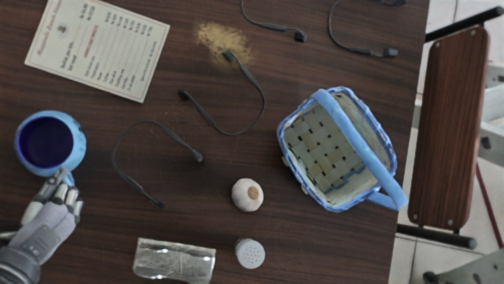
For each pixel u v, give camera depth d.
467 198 0.869
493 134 1.182
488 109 1.473
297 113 0.782
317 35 0.925
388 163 0.826
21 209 0.823
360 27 0.940
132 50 0.869
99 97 0.856
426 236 0.945
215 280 0.862
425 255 1.714
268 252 0.880
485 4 1.824
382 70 0.940
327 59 0.925
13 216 0.820
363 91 0.931
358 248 0.906
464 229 1.744
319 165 0.904
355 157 0.909
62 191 0.657
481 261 1.394
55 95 0.845
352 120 0.856
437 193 0.944
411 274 1.701
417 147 1.029
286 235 0.888
